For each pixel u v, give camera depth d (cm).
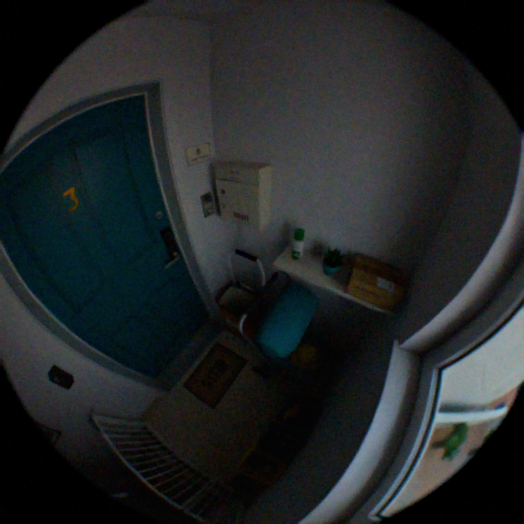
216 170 82.0
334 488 15.9
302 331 84.1
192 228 96.6
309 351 111.2
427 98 23.2
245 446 88.7
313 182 72.2
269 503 24.3
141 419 86.3
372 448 25.4
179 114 57.3
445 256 40.8
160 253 101.3
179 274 122.7
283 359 117.9
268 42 33.5
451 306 31.4
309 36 26.1
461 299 28.2
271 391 129.3
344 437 42.9
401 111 33.6
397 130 39.5
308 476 34.0
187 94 53.4
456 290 29.8
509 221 9.9
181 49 31.6
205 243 113.0
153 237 93.8
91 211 53.2
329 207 75.5
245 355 155.5
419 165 42.2
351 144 53.2
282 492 31.0
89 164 42.3
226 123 72.2
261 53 39.1
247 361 151.0
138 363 101.8
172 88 44.6
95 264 62.8
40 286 31.0
